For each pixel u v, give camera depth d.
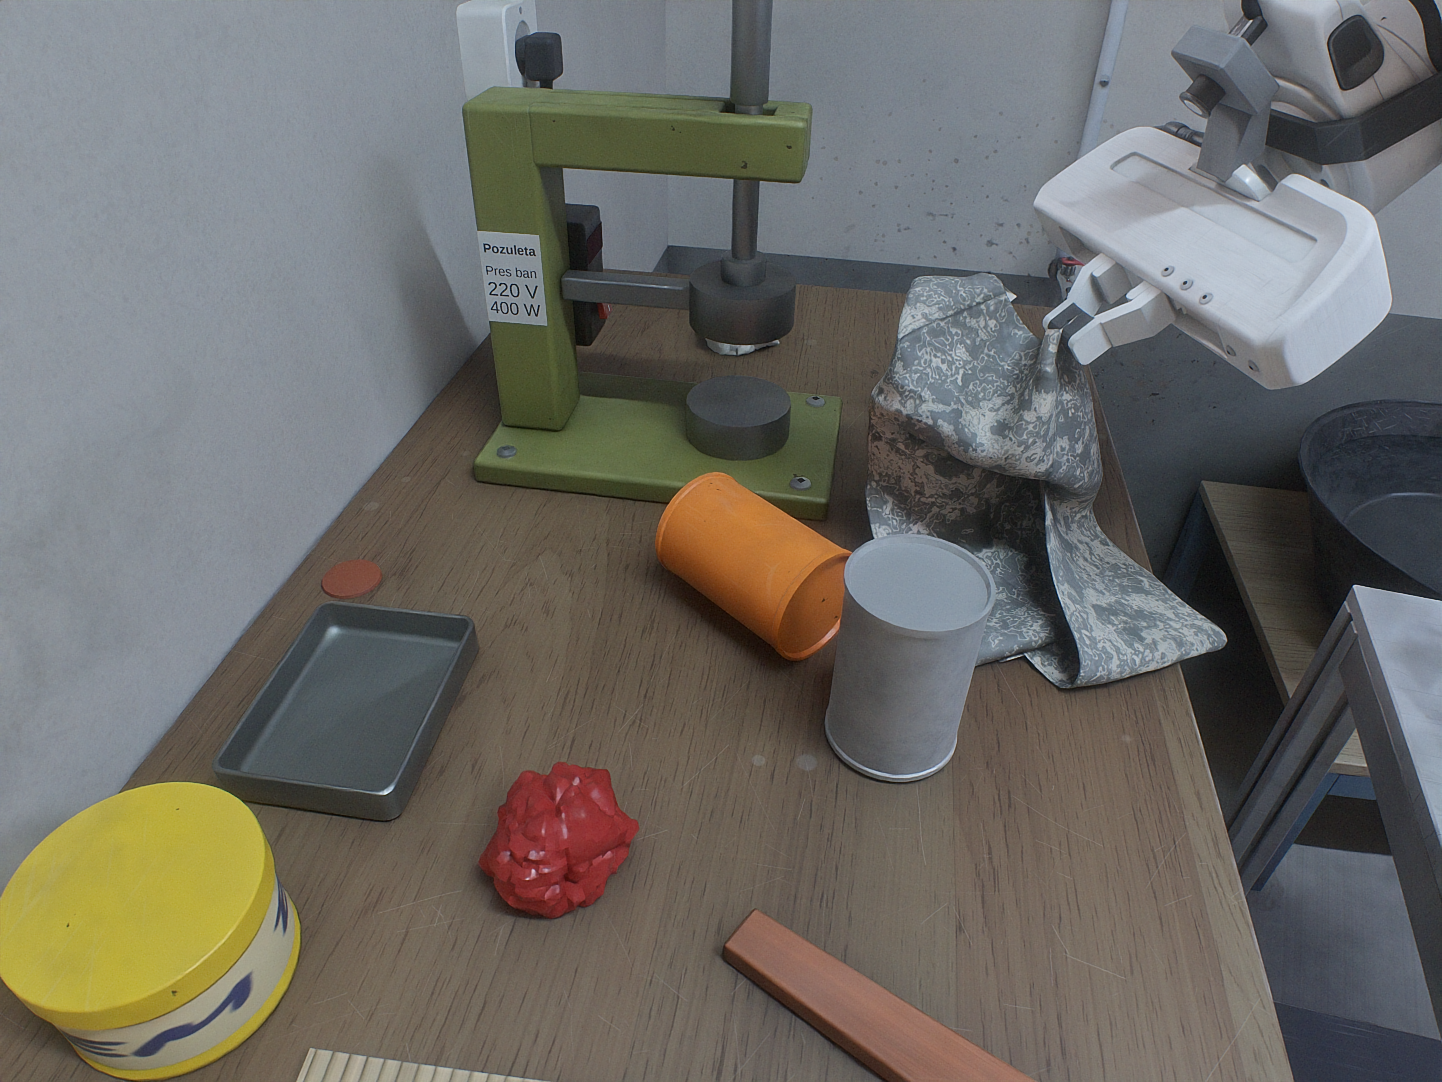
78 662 0.411
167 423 0.451
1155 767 0.460
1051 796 0.445
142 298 0.424
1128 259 0.462
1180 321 0.458
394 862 0.411
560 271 0.614
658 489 0.620
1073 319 0.474
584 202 1.073
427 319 0.718
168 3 0.412
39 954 0.310
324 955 0.376
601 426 0.670
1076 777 0.454
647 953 0.381
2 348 0.353
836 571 0.497
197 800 0.363
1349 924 1.248
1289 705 0.783
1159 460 1.630
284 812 0.430
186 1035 0.324
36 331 0.368
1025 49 1.284
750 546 0.495
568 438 0.657
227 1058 0.342
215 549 0.500
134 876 0.335
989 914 0.396
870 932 0.390
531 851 0.375
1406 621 0.673
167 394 0.449
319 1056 0.341
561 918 0.392
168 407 0.451
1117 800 0.444
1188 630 0.524
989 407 0.503
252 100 0.481
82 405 0.397
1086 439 0.515
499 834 0.392
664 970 0.375
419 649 0.512
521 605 0.546
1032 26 1.265
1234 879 0.410
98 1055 0.322
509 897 0.379
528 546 0.590
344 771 0.446
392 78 0.619
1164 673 0.511
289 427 0.555
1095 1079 0.342
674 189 1.489
